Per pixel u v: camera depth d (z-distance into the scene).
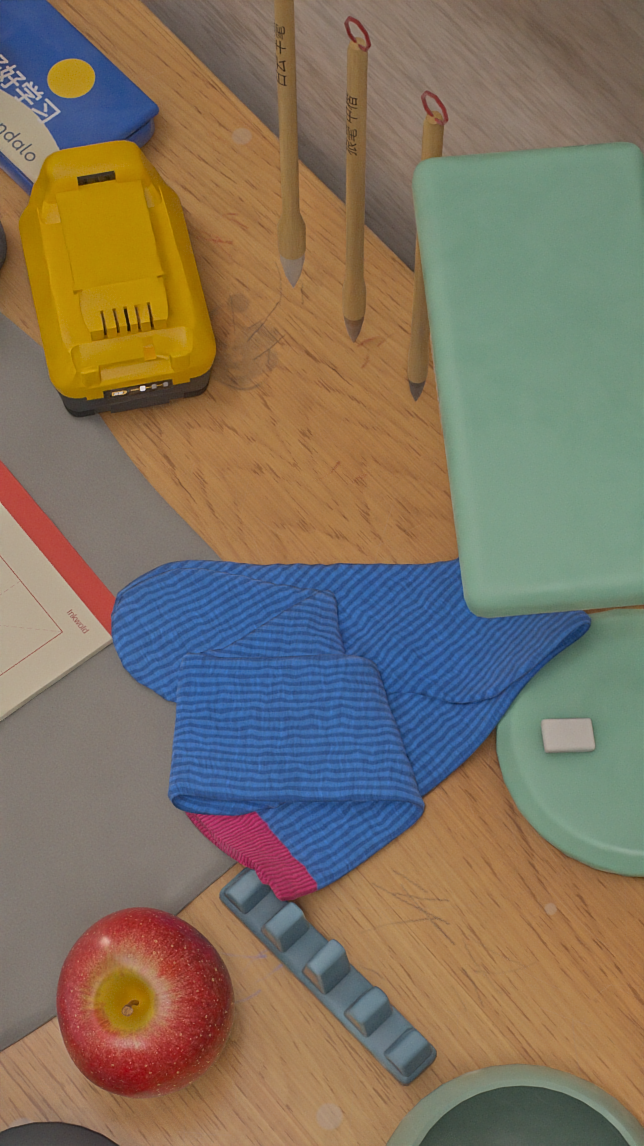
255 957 1.085
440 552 1.170
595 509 0.750
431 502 1.181
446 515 1.178
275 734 1.109
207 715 1.113
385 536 1.173
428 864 1.103
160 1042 0.998
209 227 1.247
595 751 1.104
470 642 1.140
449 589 1.153
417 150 1.191
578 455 0.758
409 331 1.221
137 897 1.095
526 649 1.120
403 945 1.088
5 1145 1.021
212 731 1.109
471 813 1.114
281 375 1.211
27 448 1.191
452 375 0.771
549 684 1.119
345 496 1.182
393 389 1.207
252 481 1.186
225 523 1.176
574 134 1.049
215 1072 1.064
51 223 1.186
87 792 1.116
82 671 1.141
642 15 0.944
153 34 1.298
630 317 0.779
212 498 1.182
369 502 1.181
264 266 1.237
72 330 1.159
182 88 1.283
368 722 1.106
